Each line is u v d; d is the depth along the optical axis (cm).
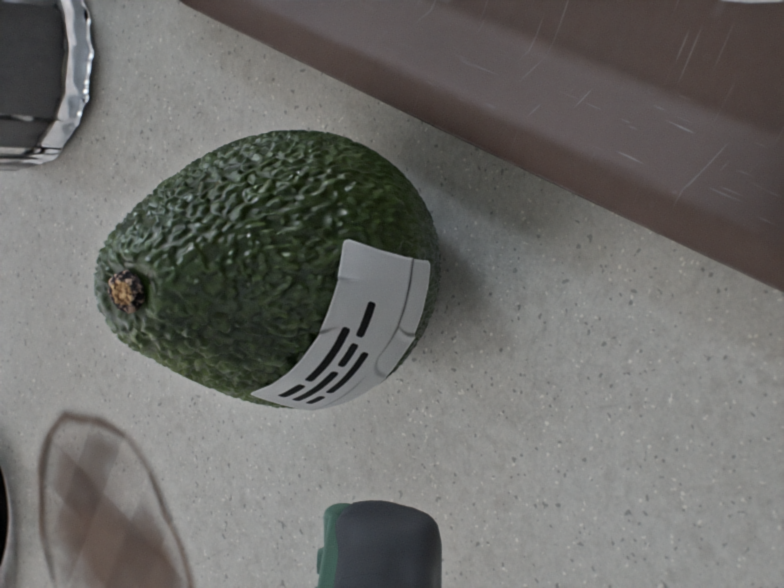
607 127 26.4
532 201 29.3
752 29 25.2
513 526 30.4
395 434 32.6
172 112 37.2
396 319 26.9
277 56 34.3
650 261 27.4
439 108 28.4
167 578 38.9
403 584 11.6
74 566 42.0
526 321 29.6
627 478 28.2
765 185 24.5
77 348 41.2
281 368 26.3
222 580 37.4
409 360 32.1
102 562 41.0
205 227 24.7
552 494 29.6
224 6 32.7
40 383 42.6
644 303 27.6
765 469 26.1
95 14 39.2
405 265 26.9
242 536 36.7
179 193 25.5
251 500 36.3
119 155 39.0
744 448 26.4
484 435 30.7
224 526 37.2
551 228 29.0
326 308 25.9
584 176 26.1
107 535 40.7
